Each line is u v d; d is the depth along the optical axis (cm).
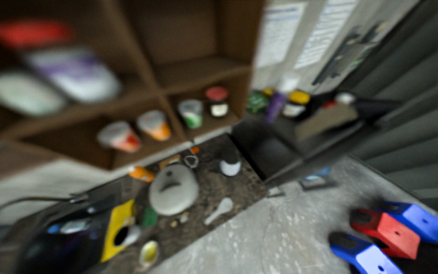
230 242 104.9
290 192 129.0
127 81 31.6
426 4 78.2
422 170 104.9
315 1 48.9
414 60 89.1
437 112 88.6
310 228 106.5
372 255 80.5
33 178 52.1
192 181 55.8
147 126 36.0
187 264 97.8
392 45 95.0
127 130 36.4
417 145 101.7
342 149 39.8
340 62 90.6
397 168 118.1
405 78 95.4
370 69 109.9
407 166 111.8
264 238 104.7
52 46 27.8
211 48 44.1
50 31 15.9
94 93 22.0
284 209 118.5
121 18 16.1
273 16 45.5
